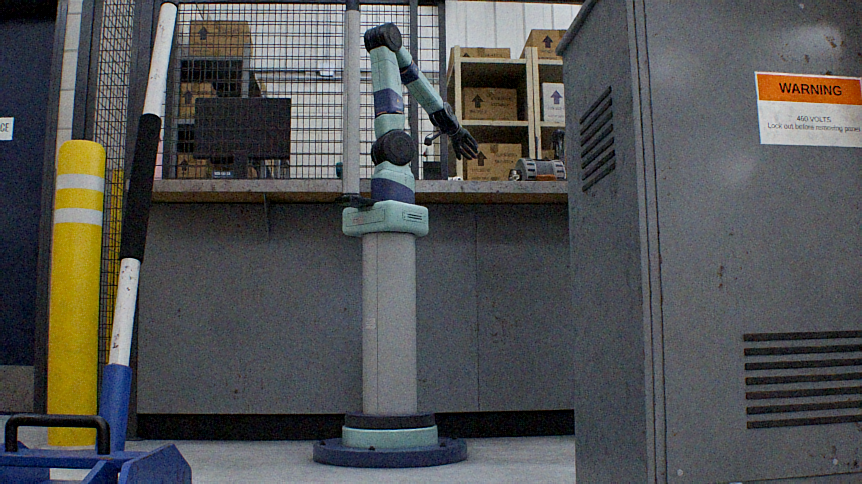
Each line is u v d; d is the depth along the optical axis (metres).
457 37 8.151
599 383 1.423
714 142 1.246
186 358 3.038
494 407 3.106
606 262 1.387
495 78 5.284
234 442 2.961
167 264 3.080
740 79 1.265
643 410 1.193
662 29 1.265
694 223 1.226
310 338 3.086
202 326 3.059
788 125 1.261
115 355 1.221
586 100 1.509
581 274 1.549
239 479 2.068
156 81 1.446
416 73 2.790
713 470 1.176
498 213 3.210
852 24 1.298
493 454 2.579
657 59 1.257
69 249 2.697
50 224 3.830
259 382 3.048
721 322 1.208
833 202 1.250
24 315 3.930
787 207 1.242
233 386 3.038
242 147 3.316
